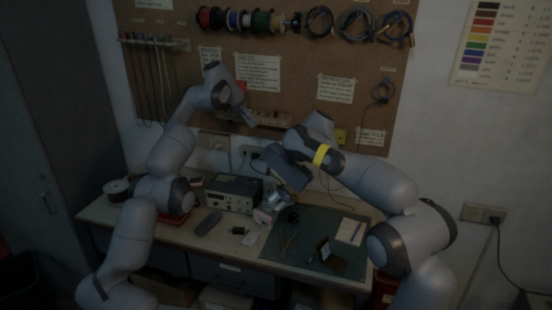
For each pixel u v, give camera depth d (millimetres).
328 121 1025
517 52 1144
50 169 1478
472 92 1248
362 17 1217
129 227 901
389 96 1281
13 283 1808
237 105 1341
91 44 1584
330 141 996
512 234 1480
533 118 1231
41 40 1347
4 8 1198
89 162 1684
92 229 1483
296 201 1592
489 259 1576
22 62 1288
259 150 1612
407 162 1459
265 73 1430
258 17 1223
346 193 1628
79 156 1618
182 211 985
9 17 1219
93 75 1624
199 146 1713
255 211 1428
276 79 1429
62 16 1419
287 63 1382
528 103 1212
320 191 1667
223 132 1664
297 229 1419
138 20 1483
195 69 1519
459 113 1298
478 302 1720
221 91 1166
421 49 1229
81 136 1611
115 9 1490
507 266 1566
